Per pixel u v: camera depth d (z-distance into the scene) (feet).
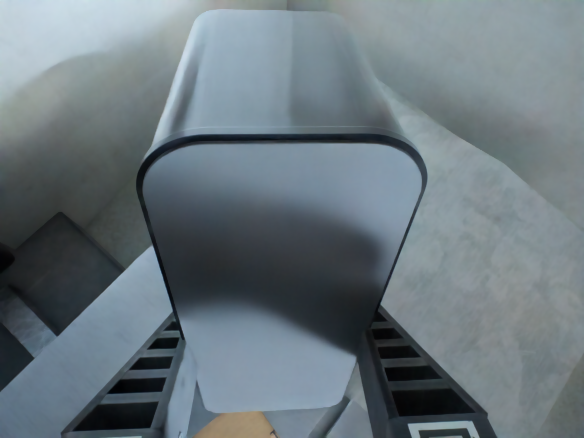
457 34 2.362
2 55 1.695
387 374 0.447
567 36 1.975
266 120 0.301
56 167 2.356
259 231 0.353
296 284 0.415
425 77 2.751
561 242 2.062
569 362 1.919
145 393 0.420
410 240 1.979
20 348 2.352
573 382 2.577
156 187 0.309
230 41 0.391
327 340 0.510
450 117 2.859
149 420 0.422
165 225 0.339
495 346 1.883
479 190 2.066
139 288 1.458
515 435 1.802
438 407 0.425
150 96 2.598
